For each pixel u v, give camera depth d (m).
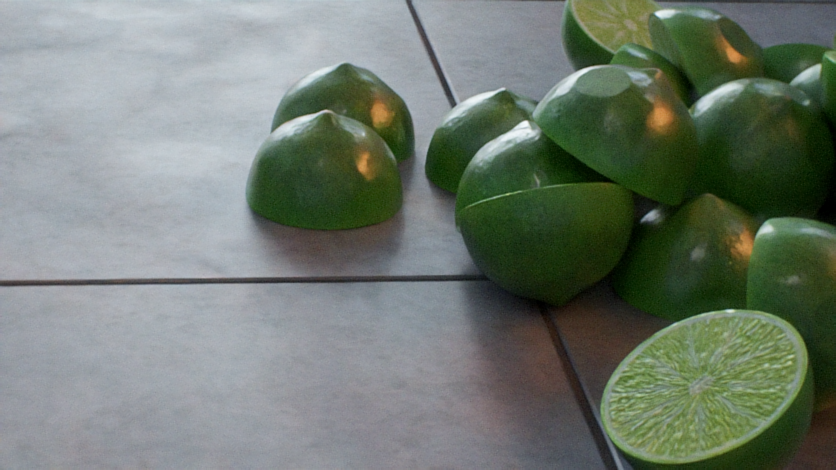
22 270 0.558
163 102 0.701
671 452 0.437
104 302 0.541
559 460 0.469
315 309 0.543
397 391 0.499
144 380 0.498
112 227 0.591
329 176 0.594
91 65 0.736
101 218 0.597
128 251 0.574
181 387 0.496
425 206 0.619
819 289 0.469
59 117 0.681
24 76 0.721
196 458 0.462
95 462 0.458
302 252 0.580
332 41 0.779
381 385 0.502
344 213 0.596
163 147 0.657
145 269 0.563
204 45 0.766
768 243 0.479
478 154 0.570
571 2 0.720
